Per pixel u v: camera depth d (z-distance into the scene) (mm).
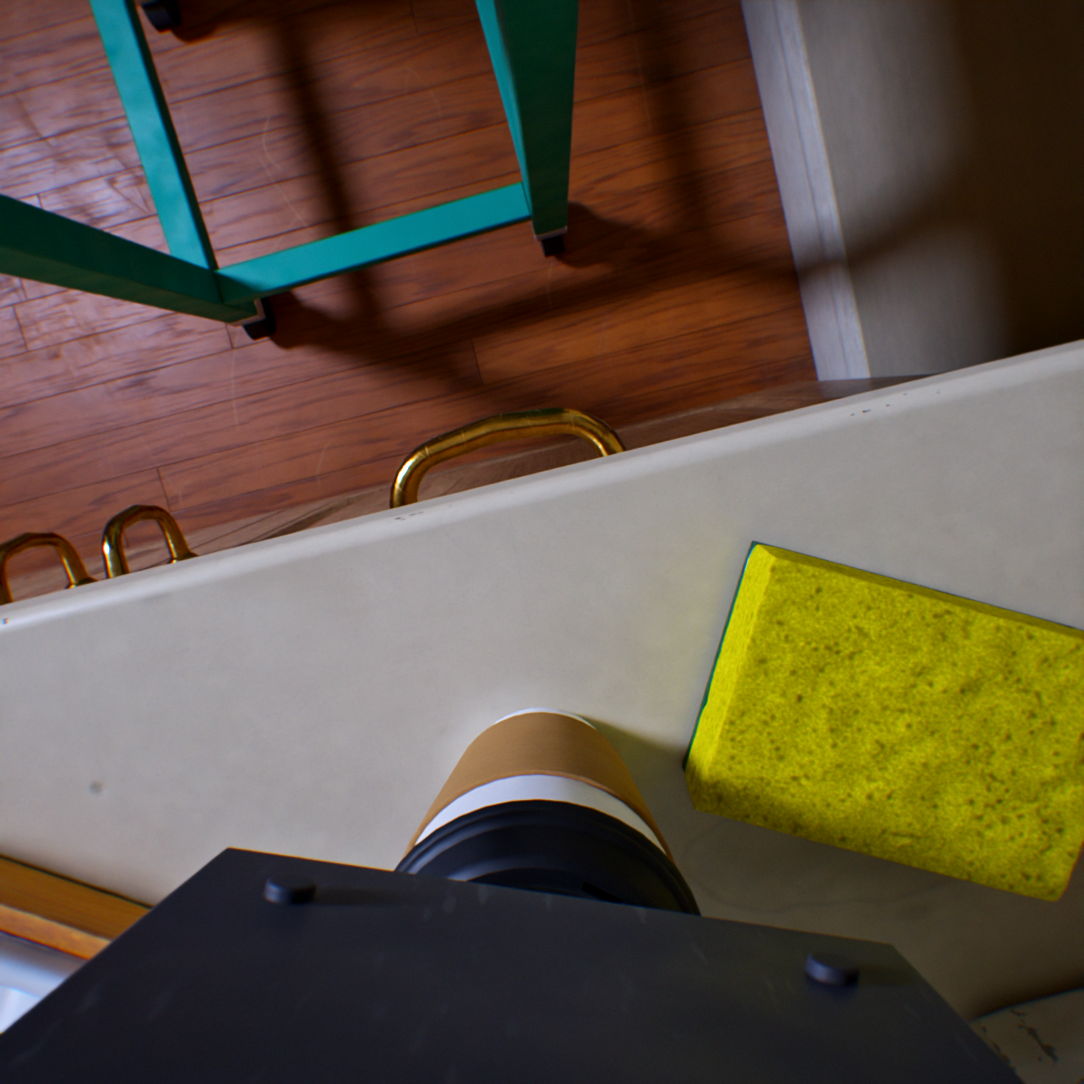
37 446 1174
